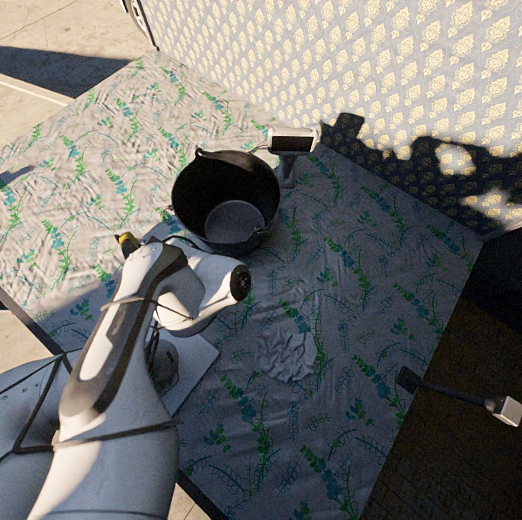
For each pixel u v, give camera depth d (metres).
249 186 0.827
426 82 0.637
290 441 0.651
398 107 0.726
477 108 0.613
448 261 0.851
